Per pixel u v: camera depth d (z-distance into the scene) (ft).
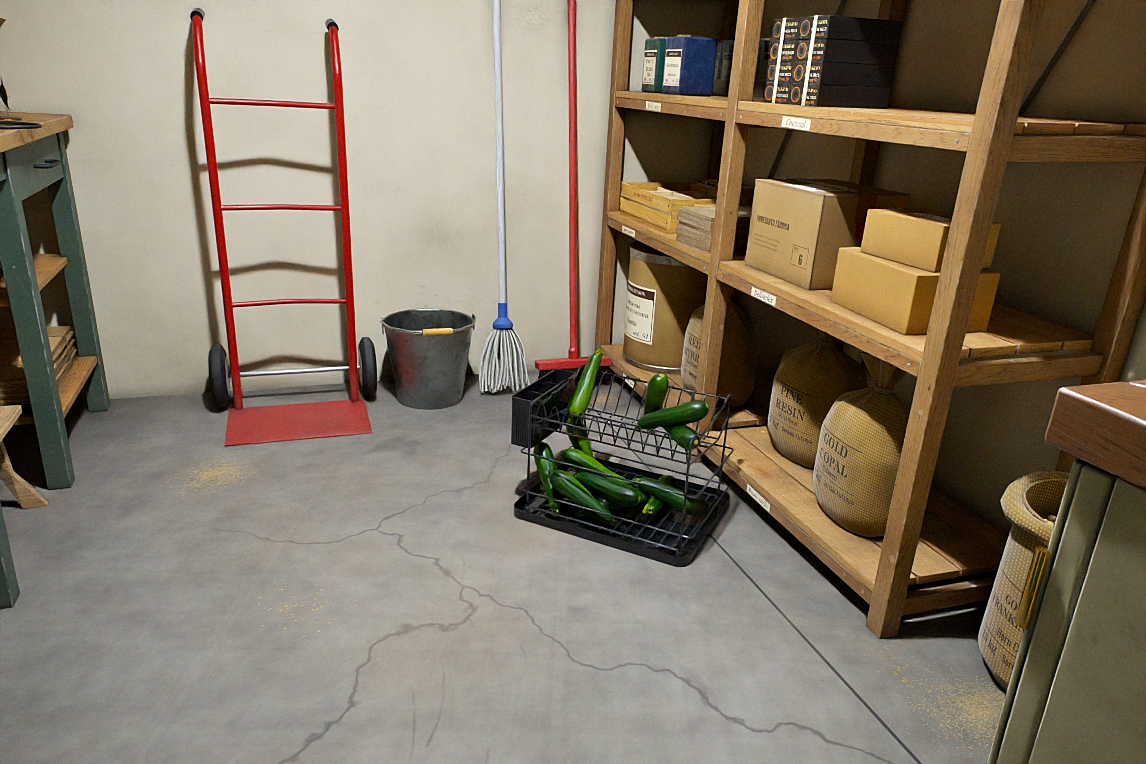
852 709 4.837
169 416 8.248
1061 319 5.692
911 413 5.014
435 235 9.079
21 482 6.440
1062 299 5.674
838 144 7.790
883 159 7.228
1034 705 1.532
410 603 5.564
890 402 5.857
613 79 9.038
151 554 5.974
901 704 4.901
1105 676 1.385
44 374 6.457
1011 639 4.888
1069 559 1.437
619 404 9.143
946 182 6.570
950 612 5.791
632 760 4.389
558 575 5.957
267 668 4.916
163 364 8.633
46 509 6.493
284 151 8.290
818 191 6.144
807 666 5.169
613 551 6.295
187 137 7.974
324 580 5.766
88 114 7.657
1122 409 1.320
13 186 5.993
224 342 8.752
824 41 5.845
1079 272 5.543
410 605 5.544
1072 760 1.459
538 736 4.511
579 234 9.627
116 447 7.552
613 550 6.308
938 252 5.091
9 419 6.088
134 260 8.201
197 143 8.019
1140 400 1.364
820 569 6.211
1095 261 5.431
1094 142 4.608
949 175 6.537
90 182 7.850
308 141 8.329
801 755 4.486
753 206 6.829
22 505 6.483
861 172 7.286
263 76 8.000
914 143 4.847
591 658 5.130
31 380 6.443
